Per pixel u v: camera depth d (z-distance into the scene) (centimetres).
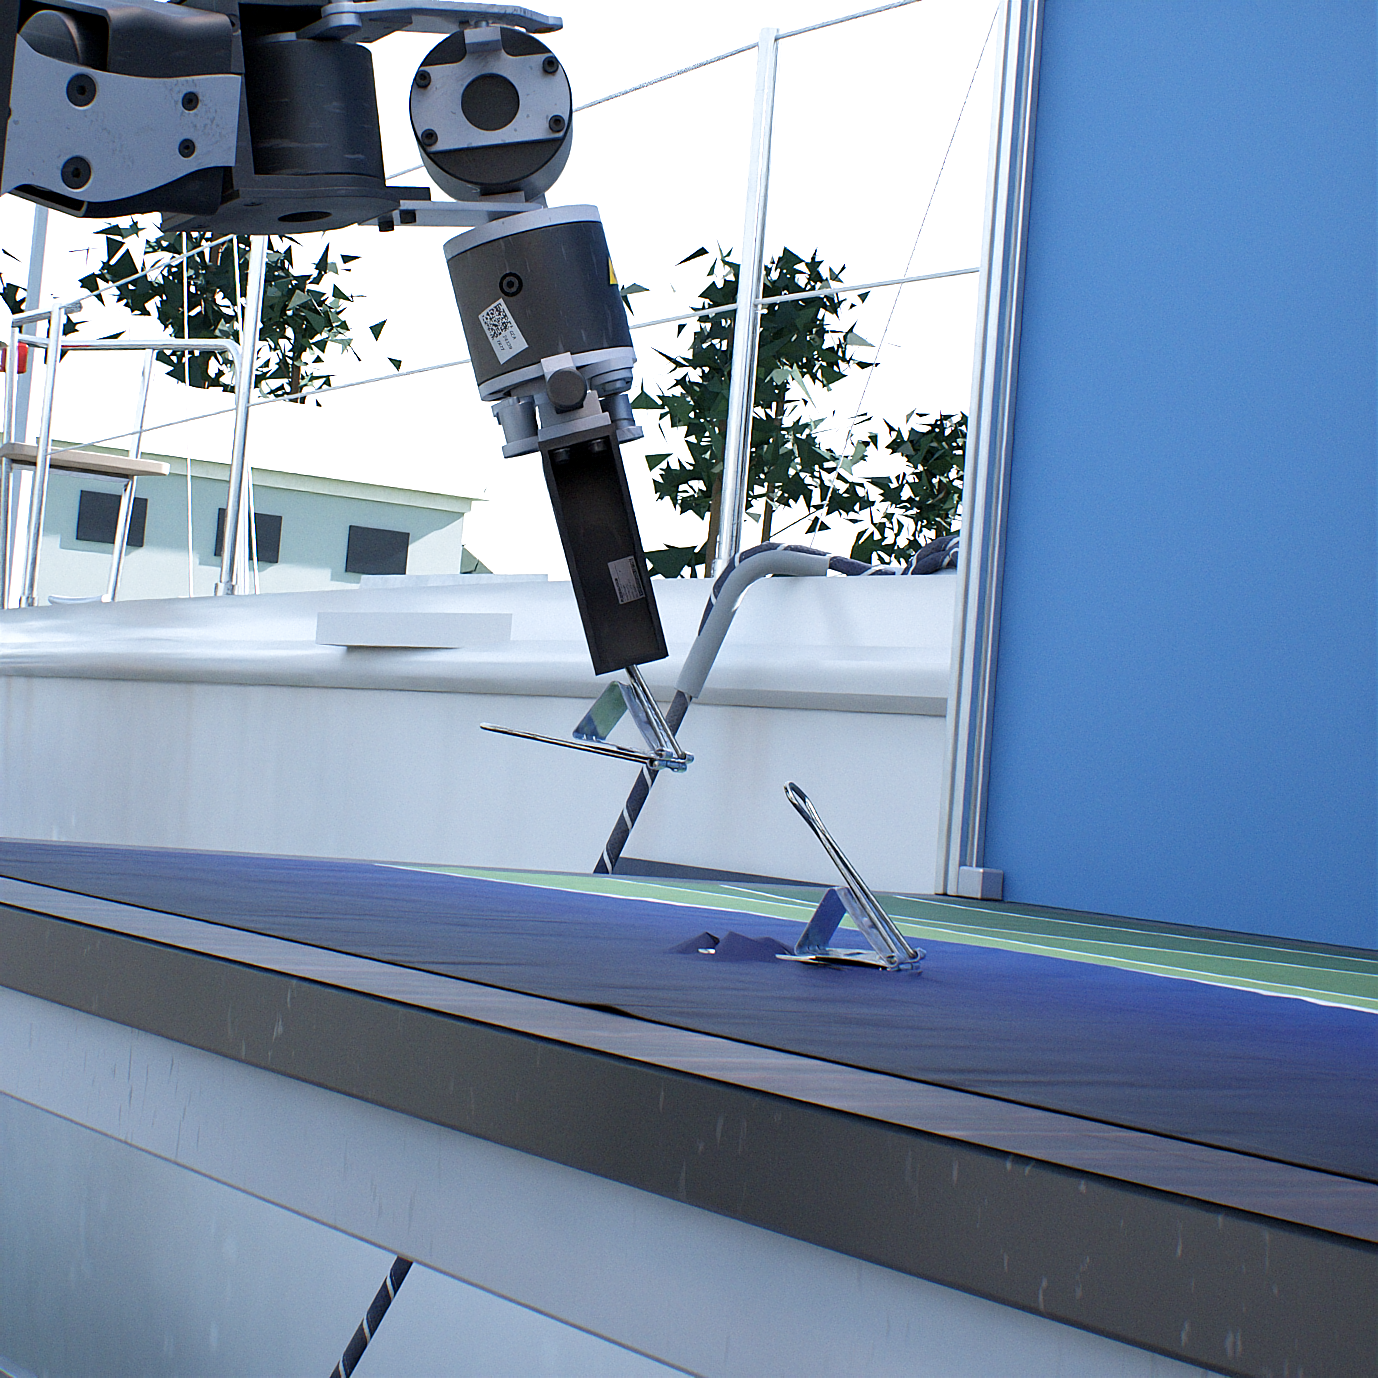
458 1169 66.8
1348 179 148.0
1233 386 153.3
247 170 91.6
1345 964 123.2
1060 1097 58.0
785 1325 55.5
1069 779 160.5
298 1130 73.9
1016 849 163.6
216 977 76.8
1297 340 149.7
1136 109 162.5
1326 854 143.7
